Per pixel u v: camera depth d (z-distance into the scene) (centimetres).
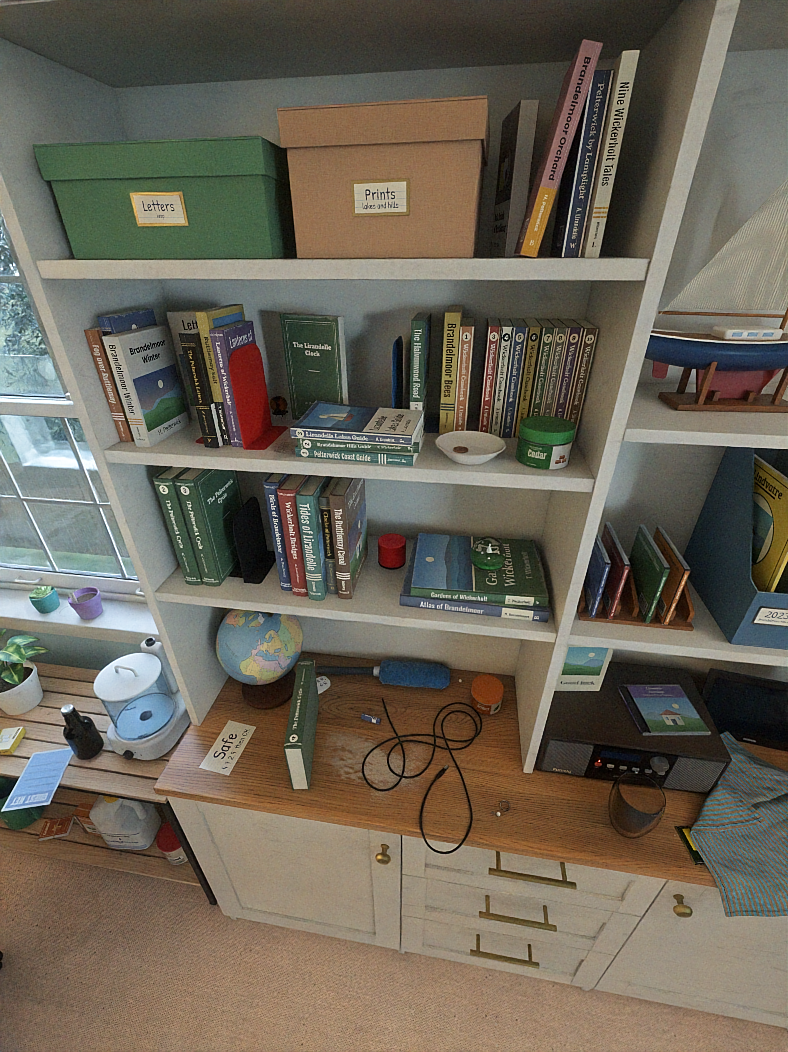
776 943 98.1
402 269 55.5
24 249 60.7
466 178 53.0
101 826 142.0
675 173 46.9
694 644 78.8
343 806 96.9
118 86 71.9
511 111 62.2
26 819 154.3
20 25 52.5
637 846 90.1
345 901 121.7
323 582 87.7
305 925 133.2
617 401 59.2
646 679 108.1
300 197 57.1
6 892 151.6
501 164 67.9
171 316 79.6
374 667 124.8
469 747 108.2
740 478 79.5
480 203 66.0
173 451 75.3
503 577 88.0
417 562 92.3
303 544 82.8
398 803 97.4
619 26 53.5
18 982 132.9
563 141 49.6
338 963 136.1
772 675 112.7
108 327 69.9
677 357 64.5
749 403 67.4
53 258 64.4
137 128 74.9
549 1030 124.2
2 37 55.4
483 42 57.4
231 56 61.1
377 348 87.0
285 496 78.7
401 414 75.1
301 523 80.4
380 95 68.2
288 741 92.5
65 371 69.0
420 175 53.7
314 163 55.0
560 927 110.0
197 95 71.5
